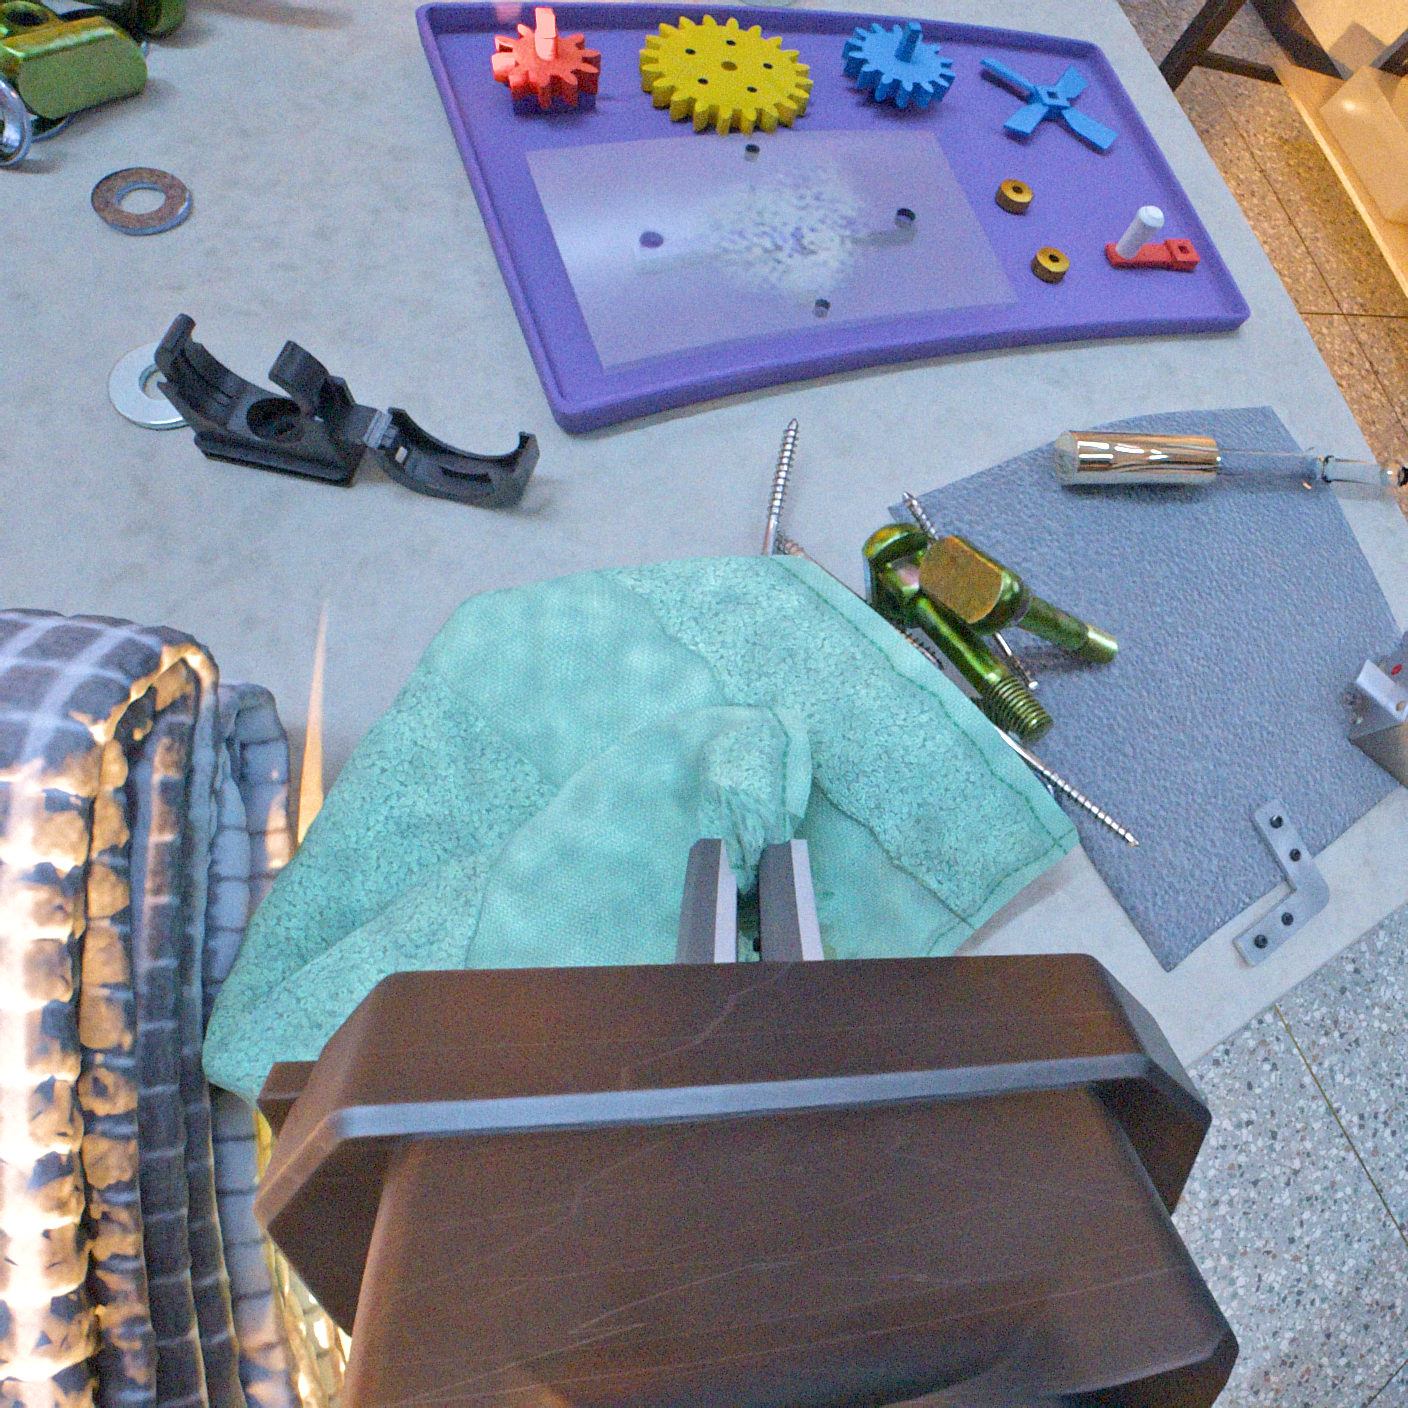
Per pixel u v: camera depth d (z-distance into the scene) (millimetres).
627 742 137
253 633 108
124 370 81
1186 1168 124
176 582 96
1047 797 197
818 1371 58
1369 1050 1352
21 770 53
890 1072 87
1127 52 266
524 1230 56
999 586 179
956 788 182
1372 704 312
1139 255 259
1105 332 251
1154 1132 115
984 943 225
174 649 73
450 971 69
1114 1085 104
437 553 135
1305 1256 1241
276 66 88
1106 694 253
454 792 127
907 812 176
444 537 136
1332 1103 1296
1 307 64
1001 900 208
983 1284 73
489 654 126
